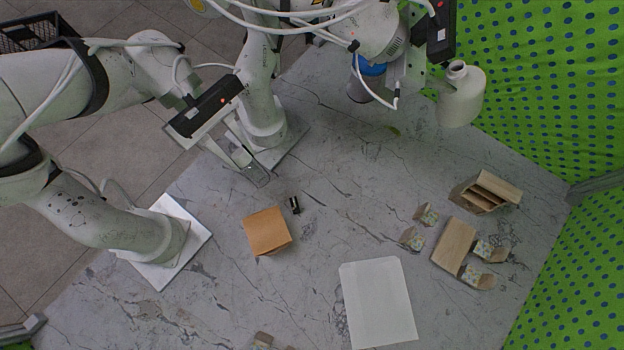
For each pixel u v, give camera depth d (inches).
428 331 26.43
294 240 29.33
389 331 26.41
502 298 27.33
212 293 27.68
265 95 24.81
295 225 29.85
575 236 27.07
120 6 81.13
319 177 31.64
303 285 27.86
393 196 30.84
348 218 30.06
